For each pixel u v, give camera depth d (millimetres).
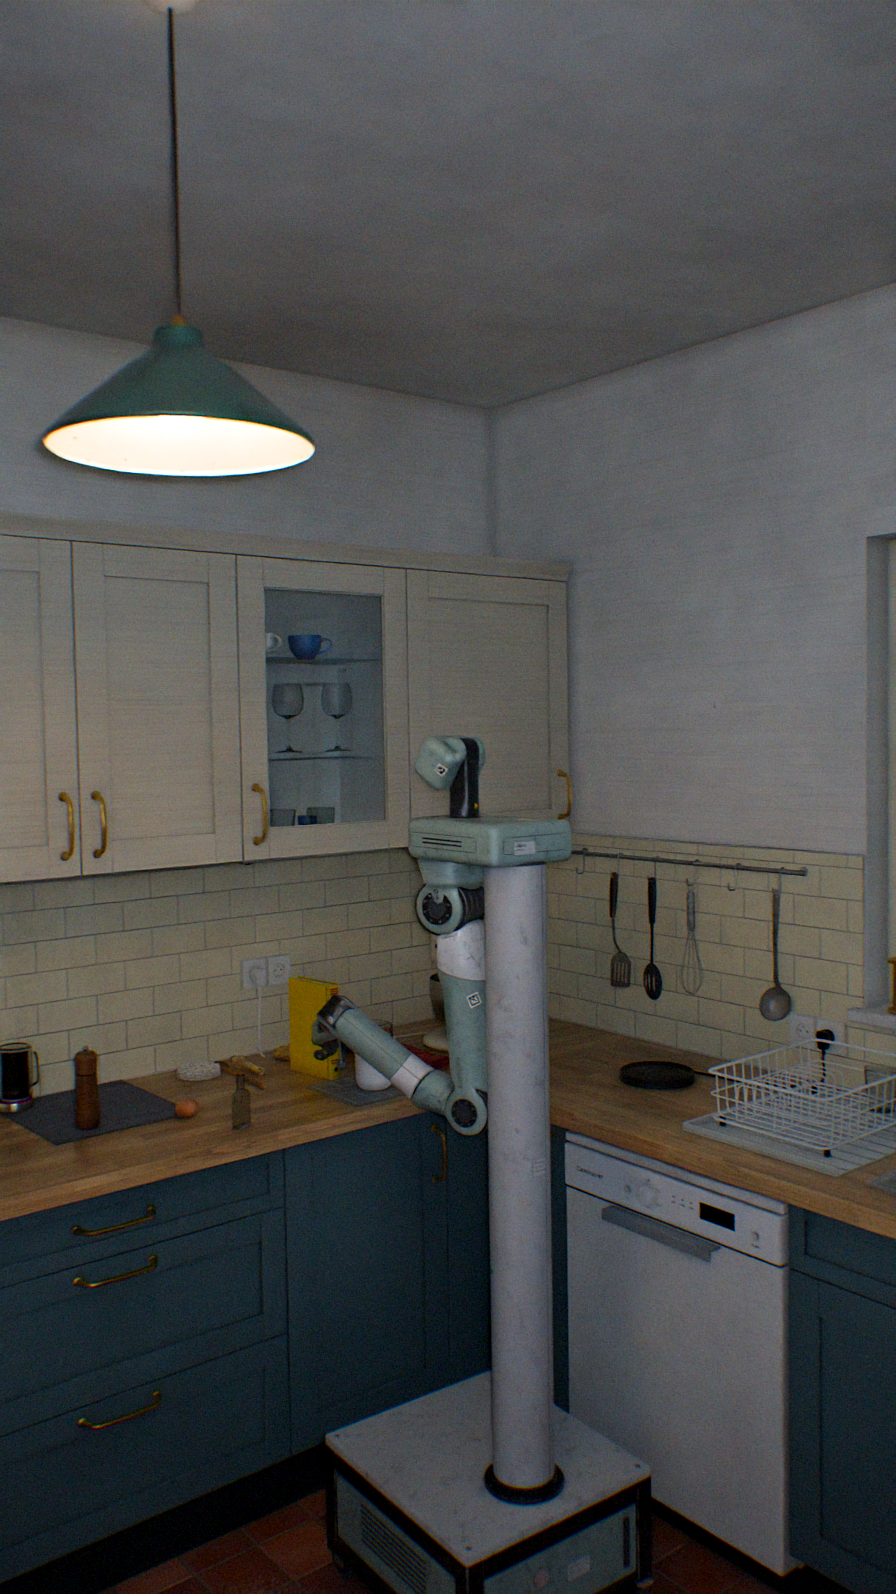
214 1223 2700
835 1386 2384
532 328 3091
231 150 2119
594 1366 2860
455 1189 3119
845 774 2967
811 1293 2407
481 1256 3178
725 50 1830
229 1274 2735
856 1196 2313
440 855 2447
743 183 2282
